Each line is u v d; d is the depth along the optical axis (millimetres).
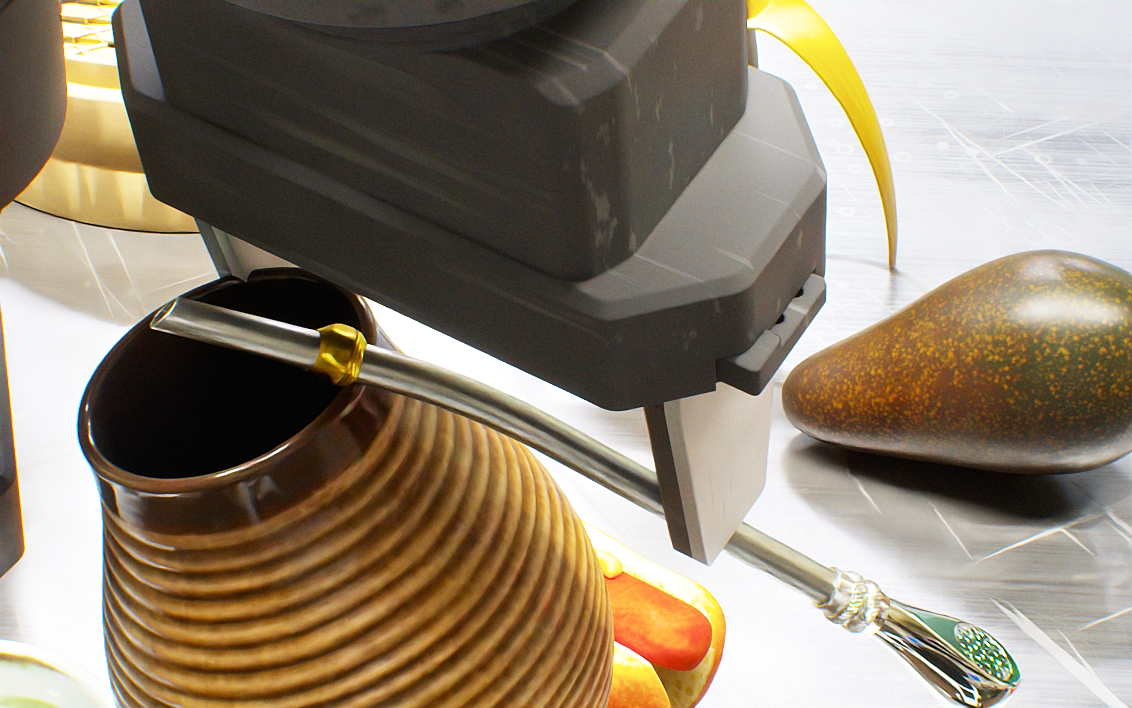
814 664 674
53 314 791
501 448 451
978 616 688
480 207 364
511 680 436
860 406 715
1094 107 888
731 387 407
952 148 868
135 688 443
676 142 364
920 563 705
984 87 898
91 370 770
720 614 634
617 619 623
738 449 423
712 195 373
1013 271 697
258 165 386
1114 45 921
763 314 374
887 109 887
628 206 359
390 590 423
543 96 336
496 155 352
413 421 430
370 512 420
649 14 344
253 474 408
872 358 713
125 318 790
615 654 616
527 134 344
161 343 449
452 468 435
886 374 709
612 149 347
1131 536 714
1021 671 672
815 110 886
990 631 684
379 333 429
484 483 439
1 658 644
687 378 377
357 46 341
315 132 375
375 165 372
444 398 419
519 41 341
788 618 687
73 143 809
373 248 384
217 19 367
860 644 680
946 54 915
